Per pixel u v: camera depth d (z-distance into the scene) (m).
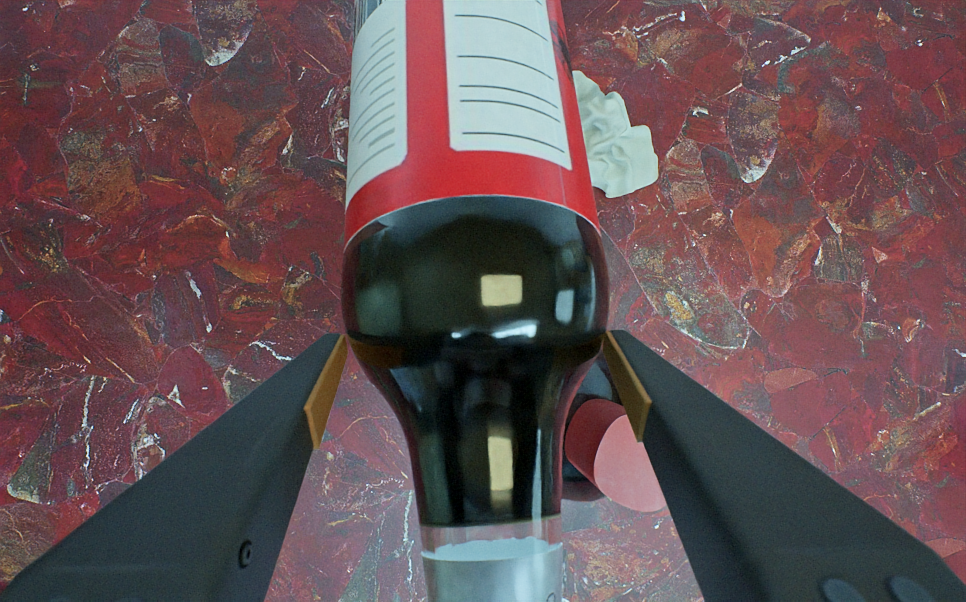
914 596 0.056
